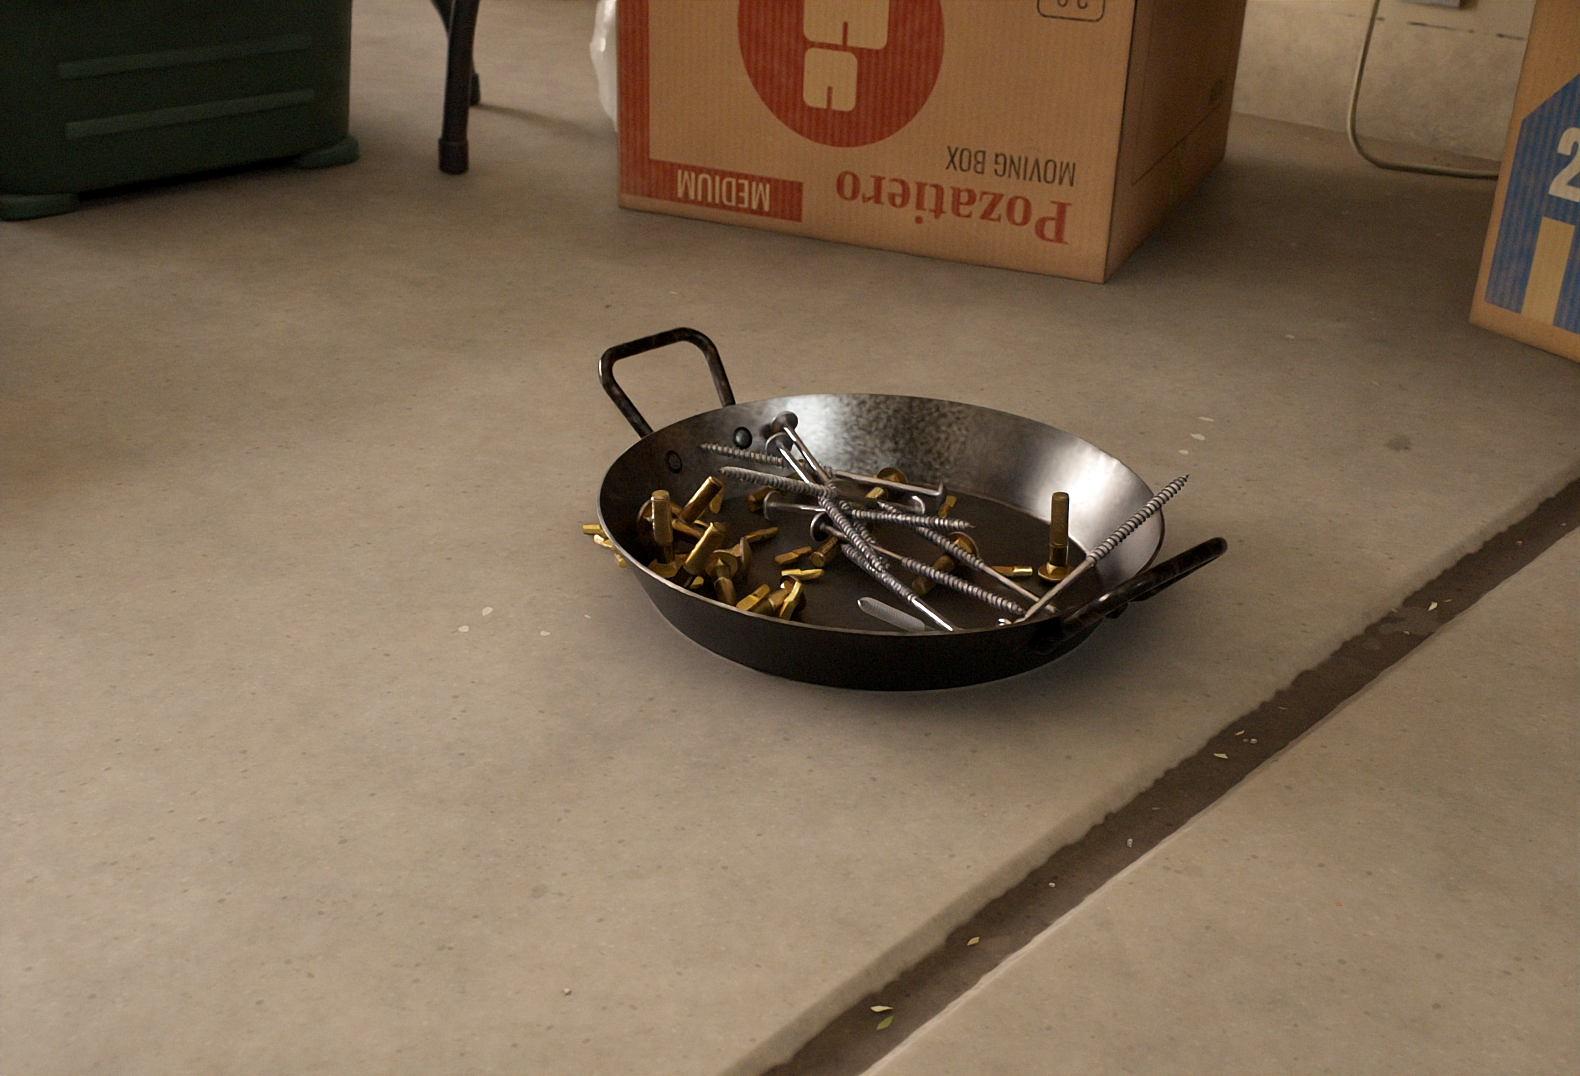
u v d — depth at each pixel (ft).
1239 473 4.464
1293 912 3.001
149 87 5.910
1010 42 5.475
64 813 3.145
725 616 3.473
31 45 5.626
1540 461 4.570
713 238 5.930
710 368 4.328
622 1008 2.750
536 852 3.072
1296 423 4.739
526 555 3.989
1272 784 3.313
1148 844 3.185
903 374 4.962
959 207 5.715
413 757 3.306
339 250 5.704
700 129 5.962
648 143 6.051
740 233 5.983
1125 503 4.000
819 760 3.330
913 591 3.879
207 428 4.520
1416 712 3.543
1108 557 3.966
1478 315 5.365
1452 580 4.066
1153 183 5.939
